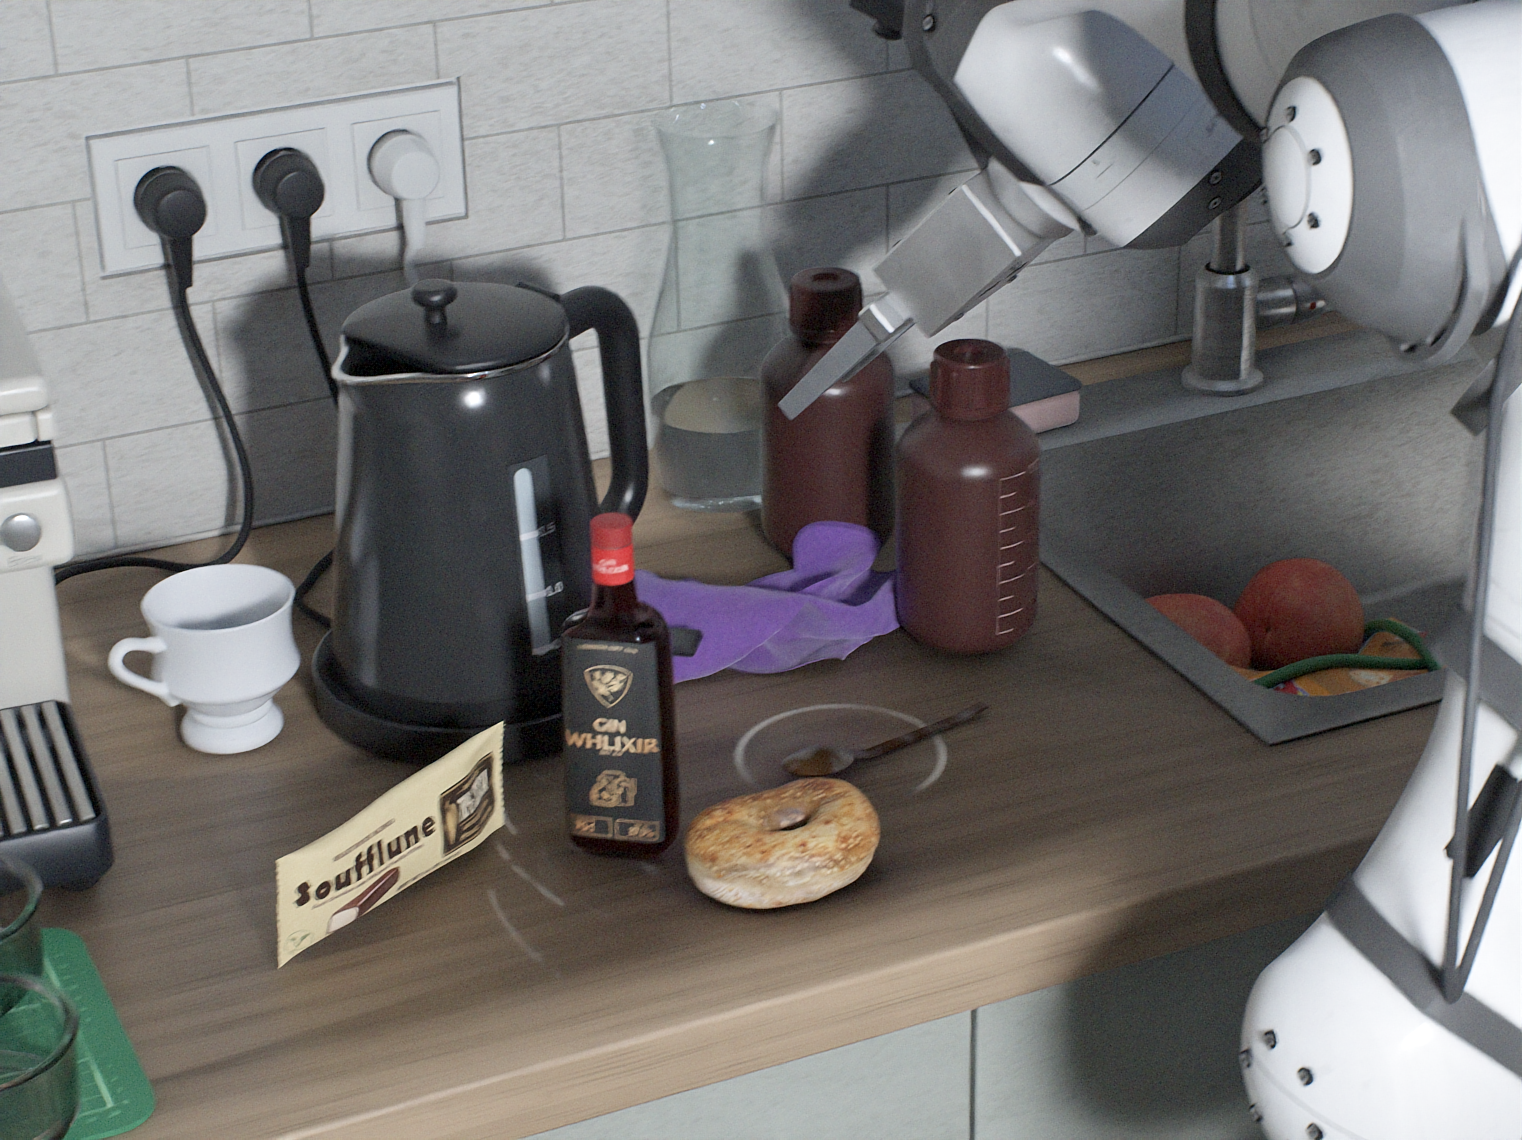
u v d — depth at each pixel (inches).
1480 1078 42.75
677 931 57.75
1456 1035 42.43
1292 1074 43.42
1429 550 83.54
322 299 72.72
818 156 76.85
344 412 62.55
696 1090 56.71
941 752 63.65
